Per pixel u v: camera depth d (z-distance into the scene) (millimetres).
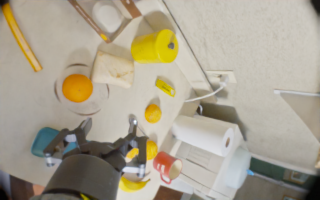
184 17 479
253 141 1048
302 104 457
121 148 231
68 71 379
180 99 710
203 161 708
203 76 652
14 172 311
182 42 531
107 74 405
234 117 889
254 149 1174
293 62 404
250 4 343
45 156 186
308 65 382
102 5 394
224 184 712
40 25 321
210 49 540
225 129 552
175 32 504
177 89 686
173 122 691
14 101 305
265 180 2026
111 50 452
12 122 306
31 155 338
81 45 392
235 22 405
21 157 323
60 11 345
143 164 195
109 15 410
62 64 367
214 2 387
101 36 417
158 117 572
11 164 307
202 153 721
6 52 282
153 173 647
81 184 131
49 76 350
